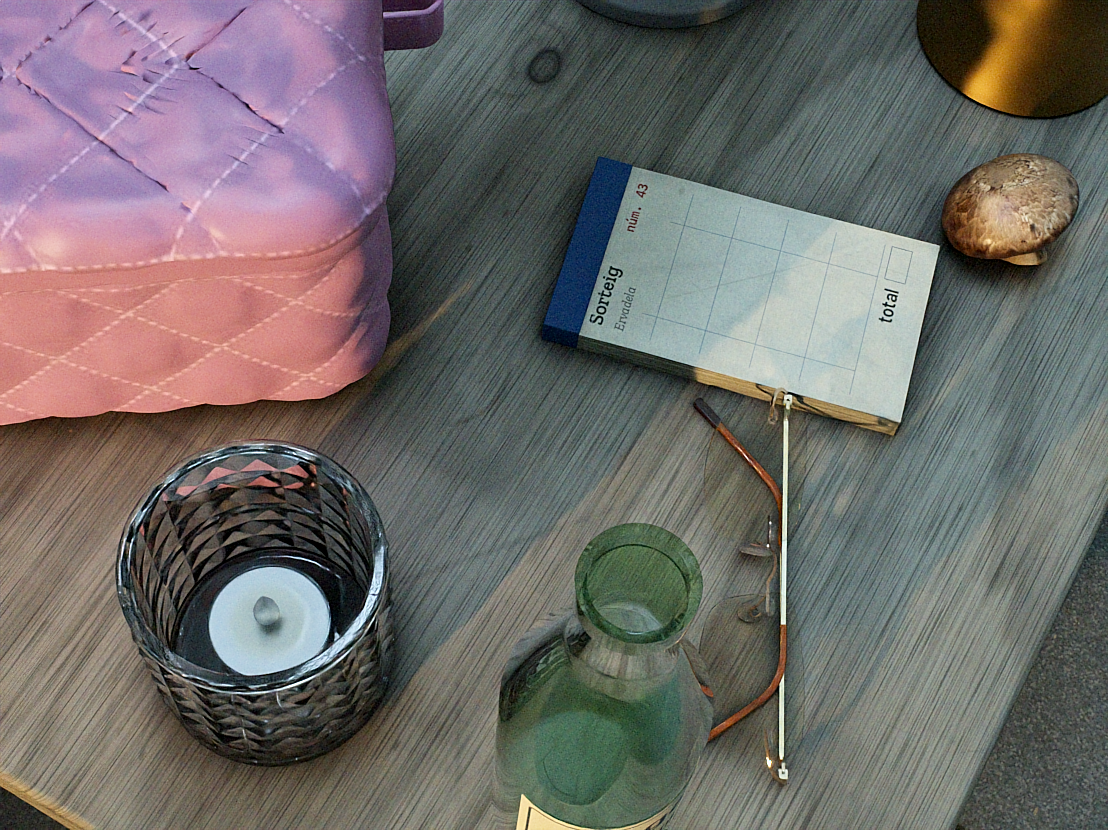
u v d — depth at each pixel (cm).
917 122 70.3
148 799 57.5
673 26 71.6
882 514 63.0
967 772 59.1
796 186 68.8
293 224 52.7
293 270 54.7
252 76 54.6
